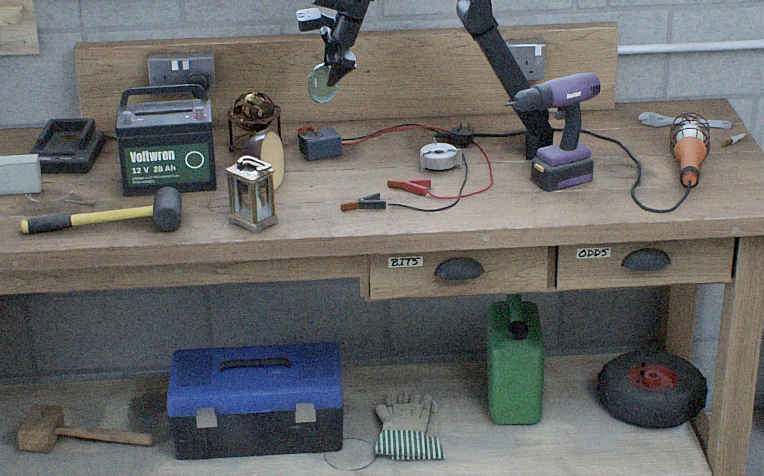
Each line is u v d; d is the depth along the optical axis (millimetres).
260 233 2761
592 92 2861
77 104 3246
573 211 2824
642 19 3249
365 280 2880
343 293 3522
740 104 3364
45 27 3157
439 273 2852
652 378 3358
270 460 3224
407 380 3509
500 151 3091
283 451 3236
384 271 2854
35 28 3135
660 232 2793
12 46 3150
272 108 3097
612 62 3239
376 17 3203
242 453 3230
